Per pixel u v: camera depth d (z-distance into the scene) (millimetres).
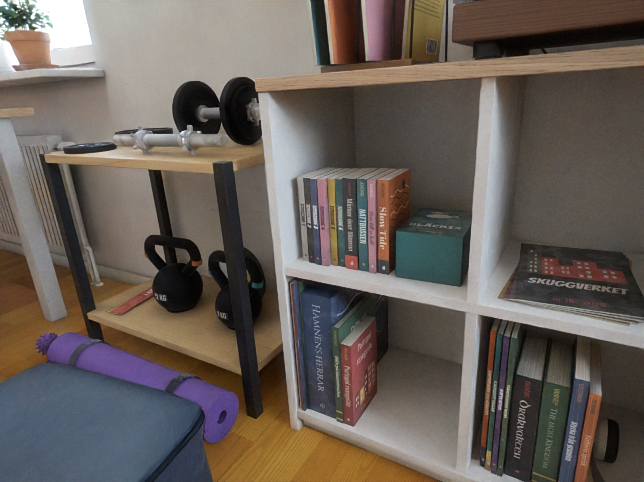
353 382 874
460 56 906
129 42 1395
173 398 753
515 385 715
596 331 591
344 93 974
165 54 1331
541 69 521
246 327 952
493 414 746
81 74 1436
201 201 1457
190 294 1245
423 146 964
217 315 1145
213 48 1230
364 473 871
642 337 564
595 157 805
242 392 1127
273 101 757
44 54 1460
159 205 1485
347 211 786
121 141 1044
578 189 836
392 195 753
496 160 645
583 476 703
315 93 871
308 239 848
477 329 693
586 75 774
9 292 1827
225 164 831
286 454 927
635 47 471
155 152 1055
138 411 722
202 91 1158
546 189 864
